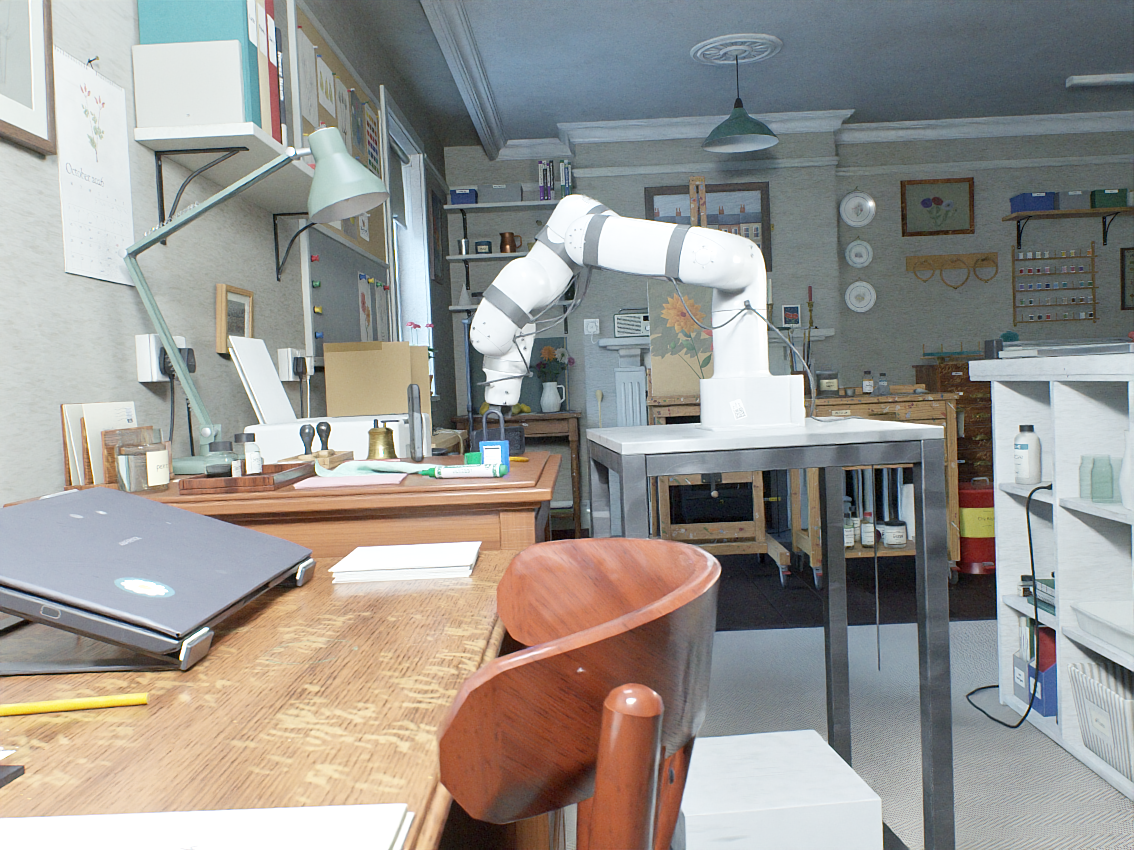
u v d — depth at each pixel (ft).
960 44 15.623
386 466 4.960
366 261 12.510
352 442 6.496
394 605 3.223
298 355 9.086
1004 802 7.068
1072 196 20.063
